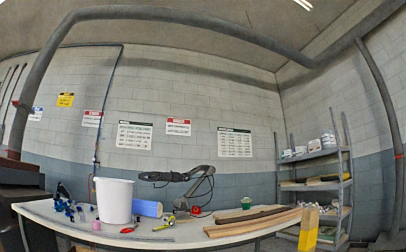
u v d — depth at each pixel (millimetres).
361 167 1273
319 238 1319
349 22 1242
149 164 1992
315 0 1320
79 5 1299
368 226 883
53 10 1112
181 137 2230
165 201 1913
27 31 1111
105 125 1934
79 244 1260
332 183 1422
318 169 2023
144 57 2410
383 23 639
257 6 1718
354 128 1456
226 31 1516
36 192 664
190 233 706
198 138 2302
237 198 2215
